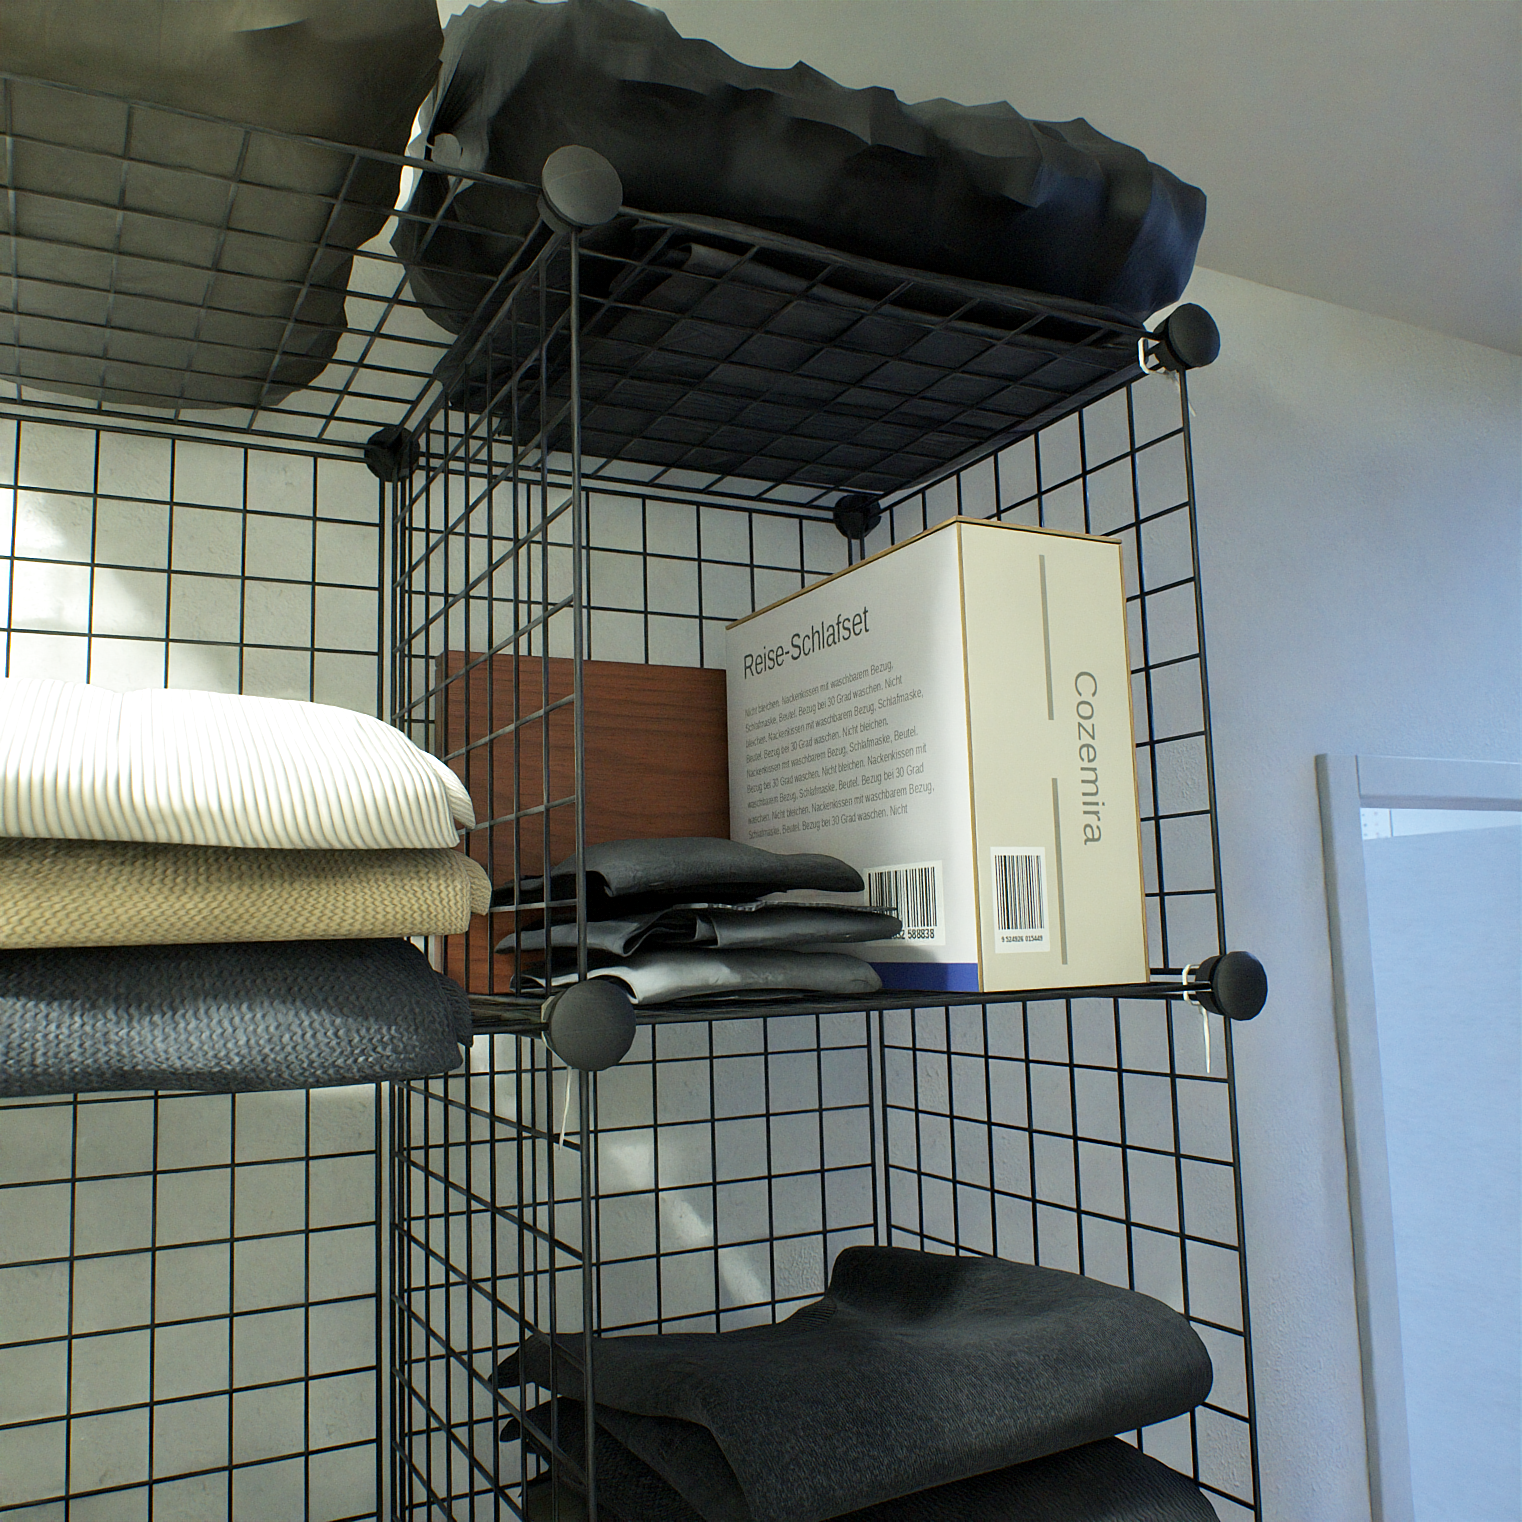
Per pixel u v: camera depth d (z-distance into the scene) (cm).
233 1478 83.3
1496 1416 203.1
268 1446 84.4
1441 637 147.4
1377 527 144.8
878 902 78.3
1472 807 155.2
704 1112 100.8
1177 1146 75.9
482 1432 90.5
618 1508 64.5
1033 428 93.0
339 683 92.6
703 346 77.5
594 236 67.9
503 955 87.9
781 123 70.2
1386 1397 127.0
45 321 70.8
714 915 66.7
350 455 94.9
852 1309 82.6
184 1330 83.1
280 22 52.0
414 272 83.3
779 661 89.9
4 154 55.8
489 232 63.5
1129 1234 79.0
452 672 88.7
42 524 85.3
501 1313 92.1
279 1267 86.1
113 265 65.1
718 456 95.3
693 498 107.0
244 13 51.5
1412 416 150.1
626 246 71.6
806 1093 104.9
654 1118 94.6
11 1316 79.0
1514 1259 201.6
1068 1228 114.6
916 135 71.0
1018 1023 114.9
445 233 78.2
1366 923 133.8
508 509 99.8
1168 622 128.8
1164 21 99.3
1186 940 124.7
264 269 66.3
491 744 69.5
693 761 95.9
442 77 75.0
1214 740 129.6
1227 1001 71.4
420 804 48.0
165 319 71.2
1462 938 211.5
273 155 56.7
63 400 86.8
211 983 46.0
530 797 90.1
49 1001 43.0
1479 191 123.9
